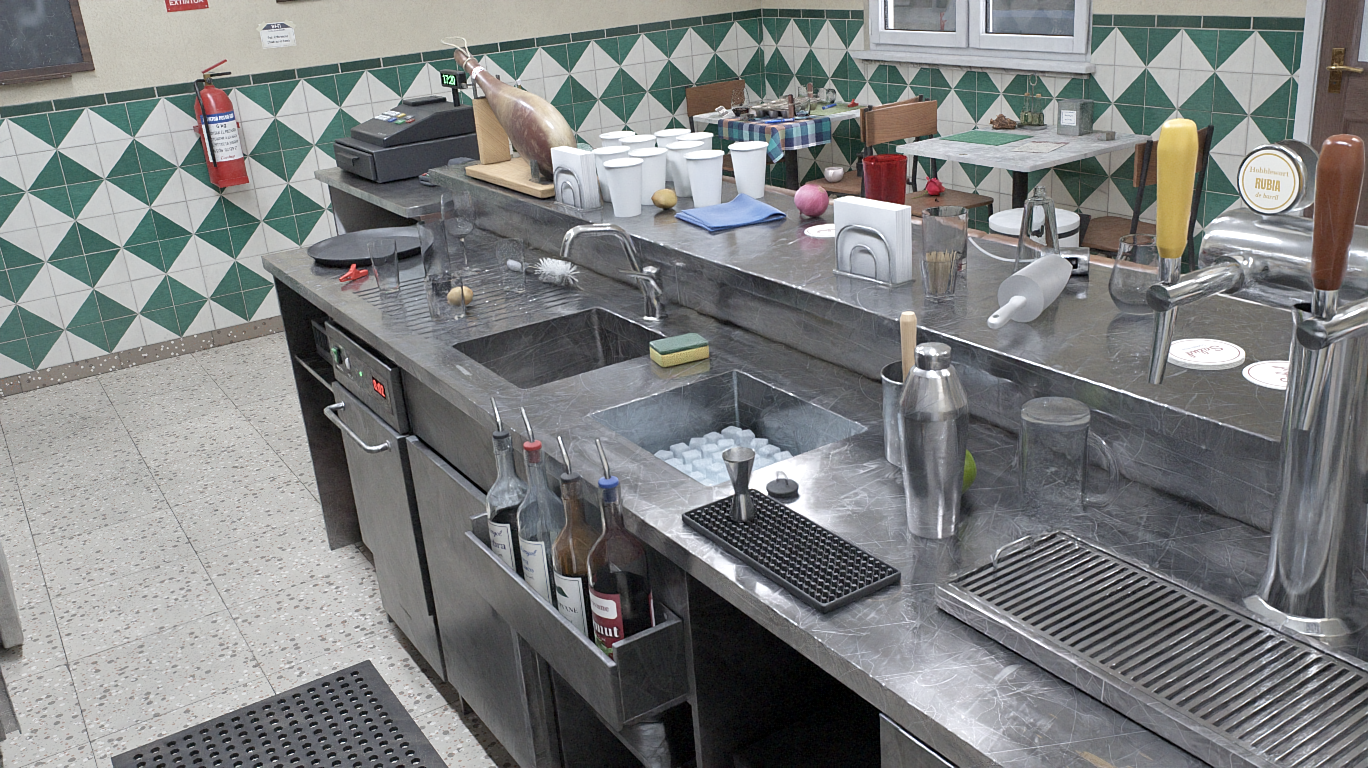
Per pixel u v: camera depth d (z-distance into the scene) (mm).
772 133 5462
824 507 1587
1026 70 5137
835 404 1917
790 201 2638
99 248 5112
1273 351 1578
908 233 1969
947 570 1412
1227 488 1467
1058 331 1716
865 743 1675
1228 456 1454
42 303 5048
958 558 1436
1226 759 1043
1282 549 1237
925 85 5699
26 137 4858
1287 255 1146
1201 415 1407
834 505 1590
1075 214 4132
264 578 3391
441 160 3863
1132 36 4679
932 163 5359
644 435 2033
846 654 1268
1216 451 1399
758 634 1679
